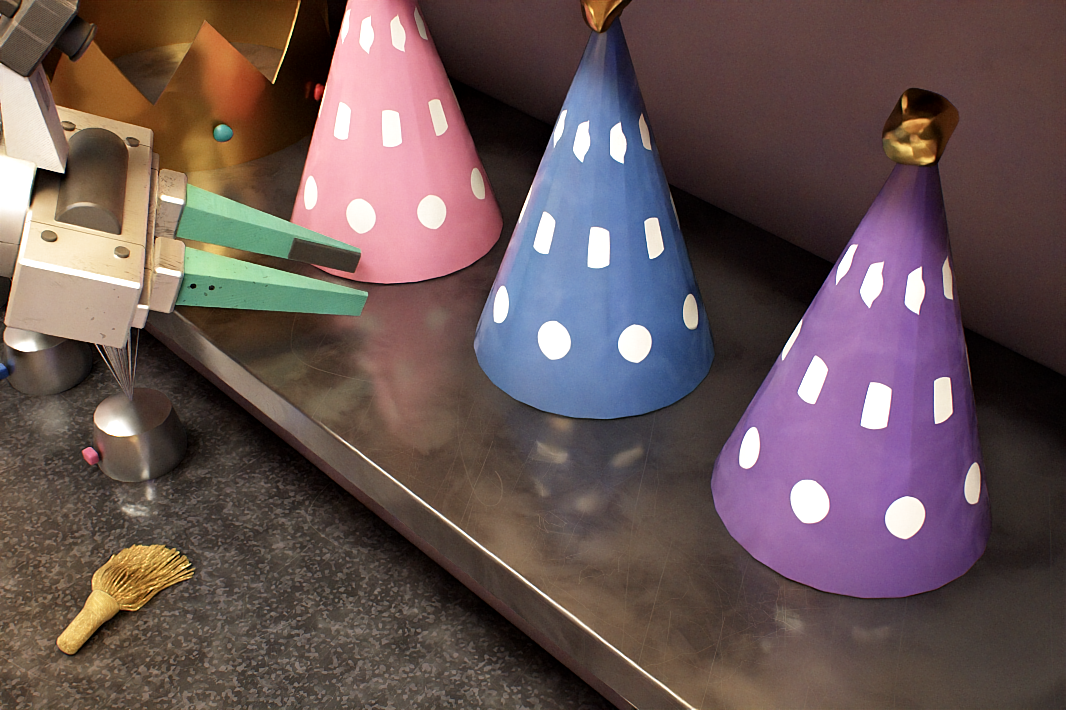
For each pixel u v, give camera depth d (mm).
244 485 1204
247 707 1012
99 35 830
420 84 623
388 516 1163
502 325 581
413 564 1129
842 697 456
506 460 550
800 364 483
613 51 518
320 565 1128
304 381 590
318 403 578
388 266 646
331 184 642
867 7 591
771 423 497
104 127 601
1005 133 568
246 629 1072
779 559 499
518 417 571
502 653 1054
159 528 1161
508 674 1038
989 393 586
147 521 1168
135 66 837
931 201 442
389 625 1076
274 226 609
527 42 765
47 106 533
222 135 720
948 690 459
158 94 807
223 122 723
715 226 693
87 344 1334
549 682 1032
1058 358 597
